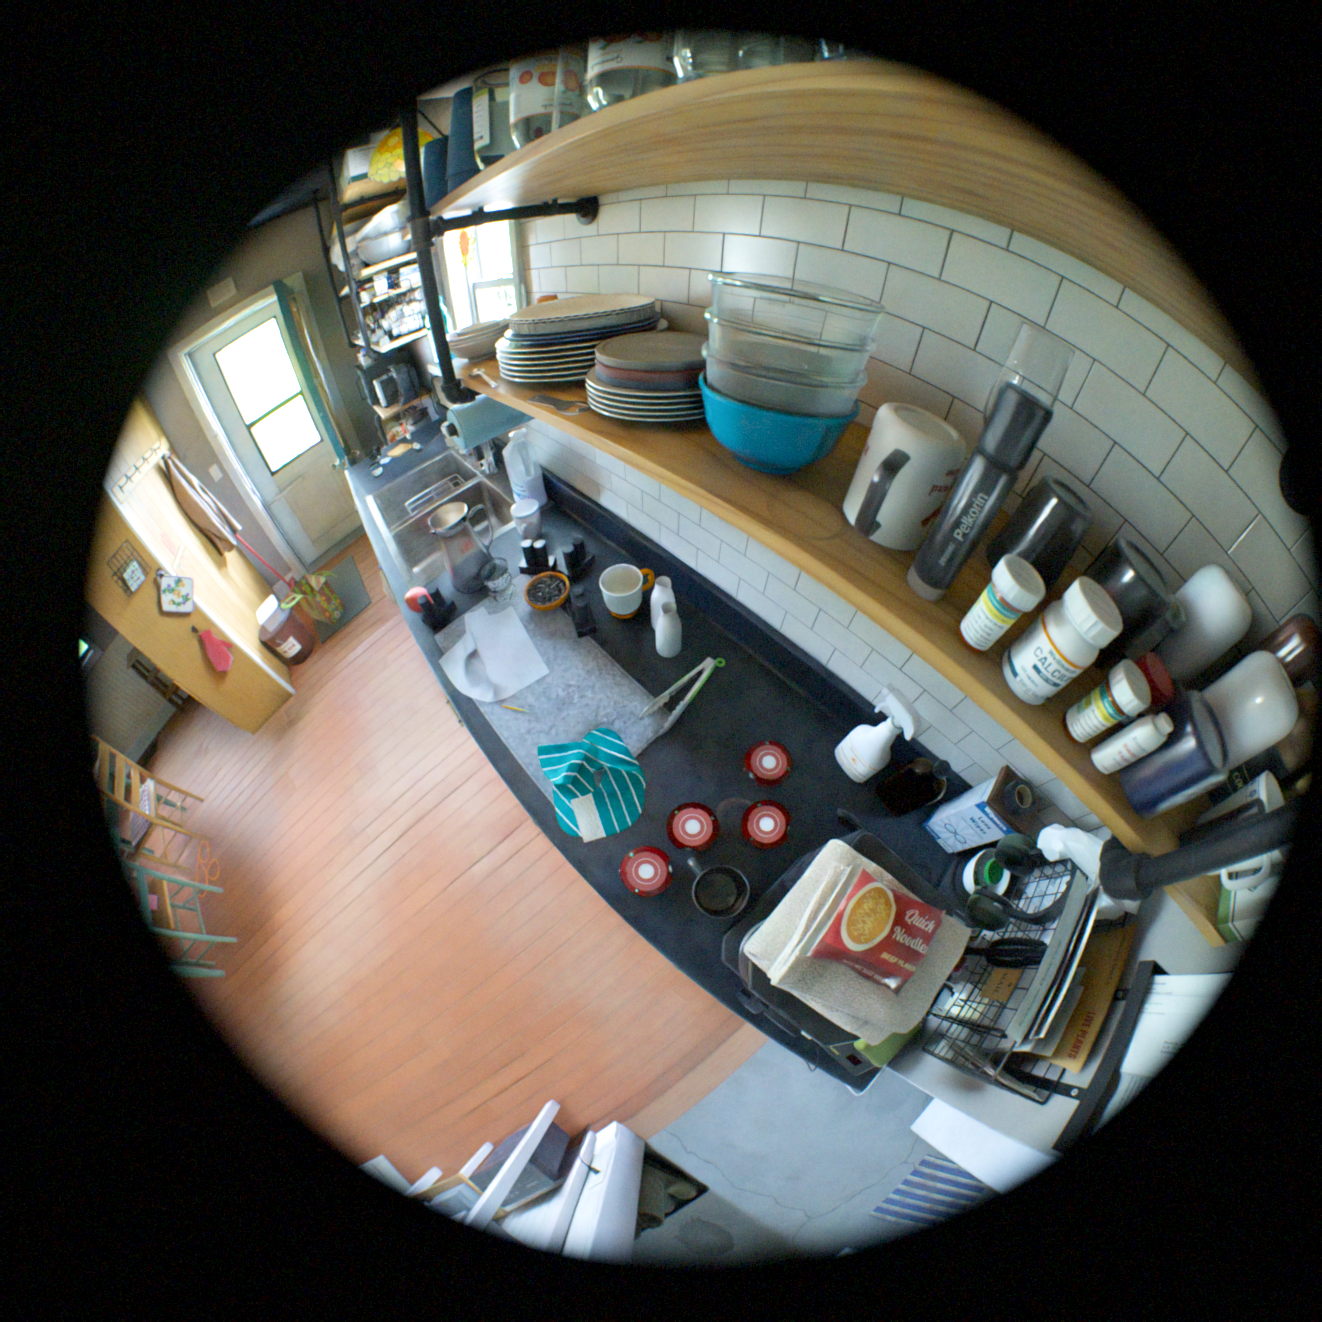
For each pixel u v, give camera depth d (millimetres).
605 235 468
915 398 391
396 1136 503
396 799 1475
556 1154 585
